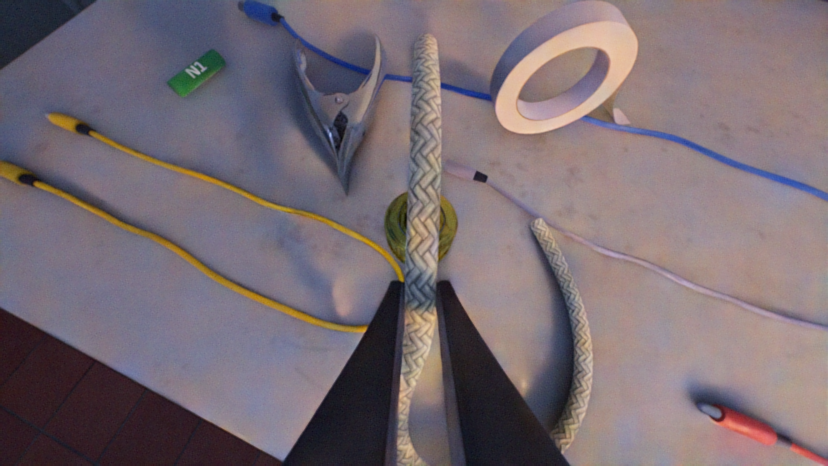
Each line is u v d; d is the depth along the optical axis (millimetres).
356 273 190
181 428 818
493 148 232
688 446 158
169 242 192
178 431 815
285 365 169
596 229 207
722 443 159
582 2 161
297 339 174
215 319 177
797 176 228
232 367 168
